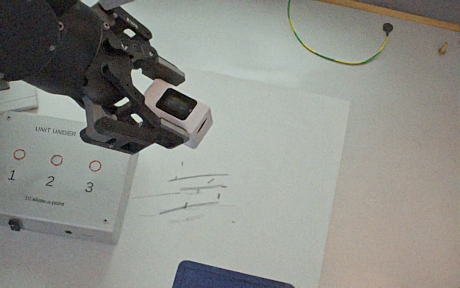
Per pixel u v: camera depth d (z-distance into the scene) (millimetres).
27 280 769
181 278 776
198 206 826
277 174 853
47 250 789
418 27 989
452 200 842
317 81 930
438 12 1084
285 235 810
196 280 775
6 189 765
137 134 495
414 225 823
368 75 939
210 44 956
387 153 875
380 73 941
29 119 814
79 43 452
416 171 862
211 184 842
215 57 945
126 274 778
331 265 793
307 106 907
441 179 857
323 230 815
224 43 958
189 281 774
